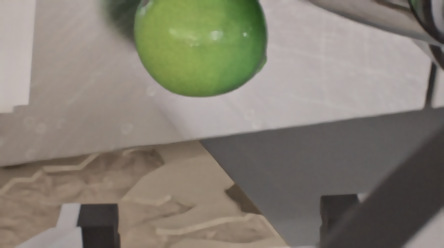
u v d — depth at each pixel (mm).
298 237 680
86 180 495
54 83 472
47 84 471
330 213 269
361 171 767
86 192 485
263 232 465
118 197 483
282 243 455
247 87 514
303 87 528
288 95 526
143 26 441
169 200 484
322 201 278
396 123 843
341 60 530
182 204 481
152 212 473
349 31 524
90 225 266
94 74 478
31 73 465
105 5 465
